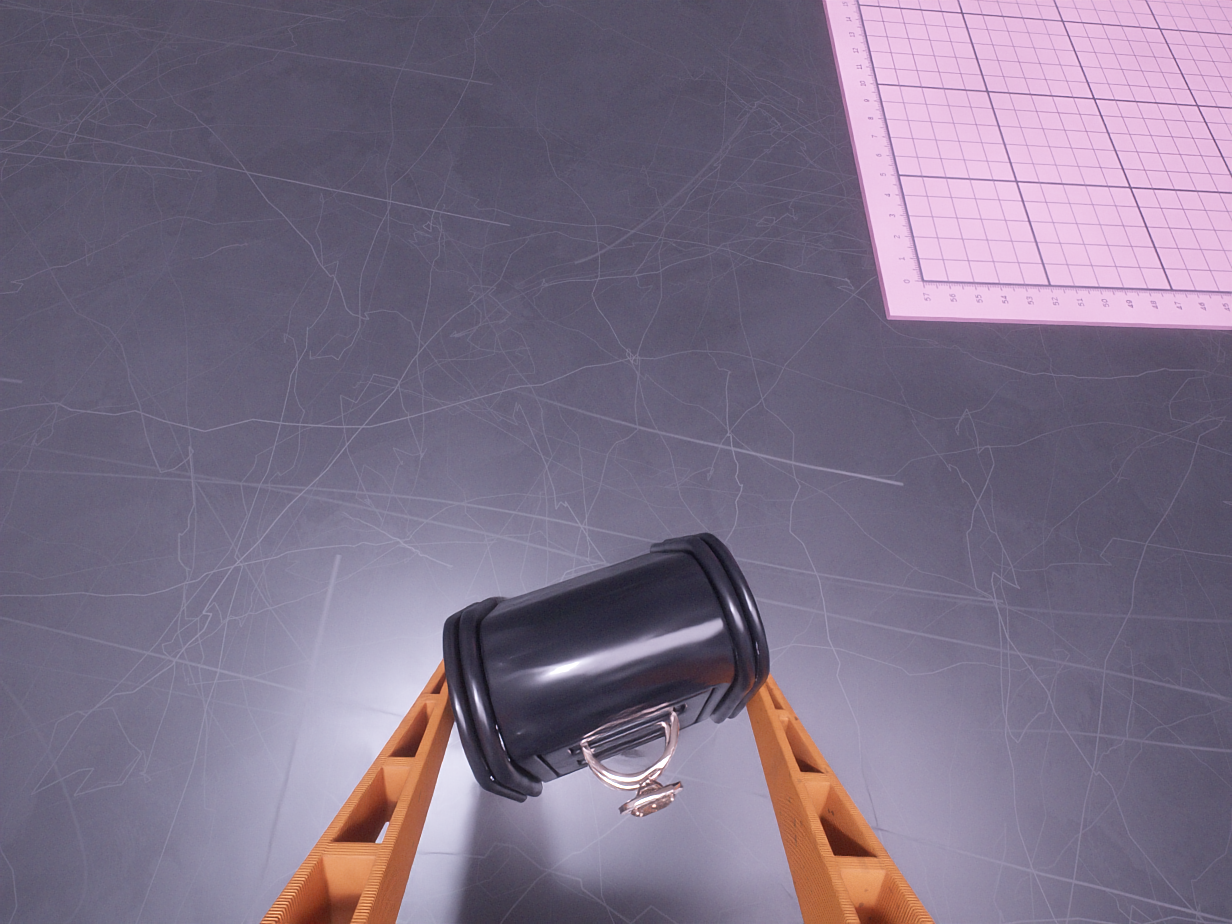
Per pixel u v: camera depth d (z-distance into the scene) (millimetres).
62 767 141
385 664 155
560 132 225
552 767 125
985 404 199
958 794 156
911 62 253
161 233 194
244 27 230
